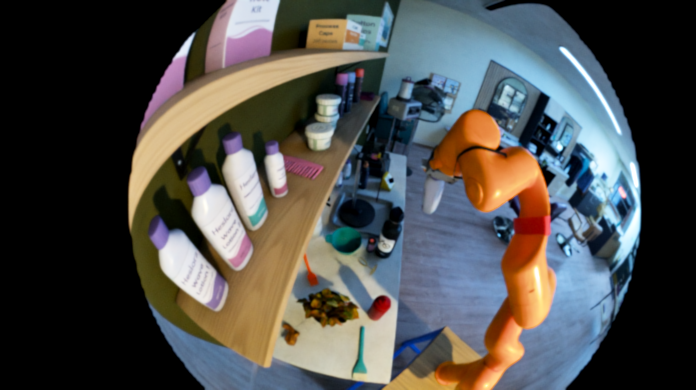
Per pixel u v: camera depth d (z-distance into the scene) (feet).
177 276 0.368
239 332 0.624
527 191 0.894
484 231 7.695
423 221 7.388
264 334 0.674
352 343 1.800
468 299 5.367
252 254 0.953
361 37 1.718
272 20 0.458
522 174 0.764
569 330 4.276
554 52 4.045
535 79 7.510
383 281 2.448
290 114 1.829
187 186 0.700
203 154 0.792
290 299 1.986
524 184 0.795
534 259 0.736
